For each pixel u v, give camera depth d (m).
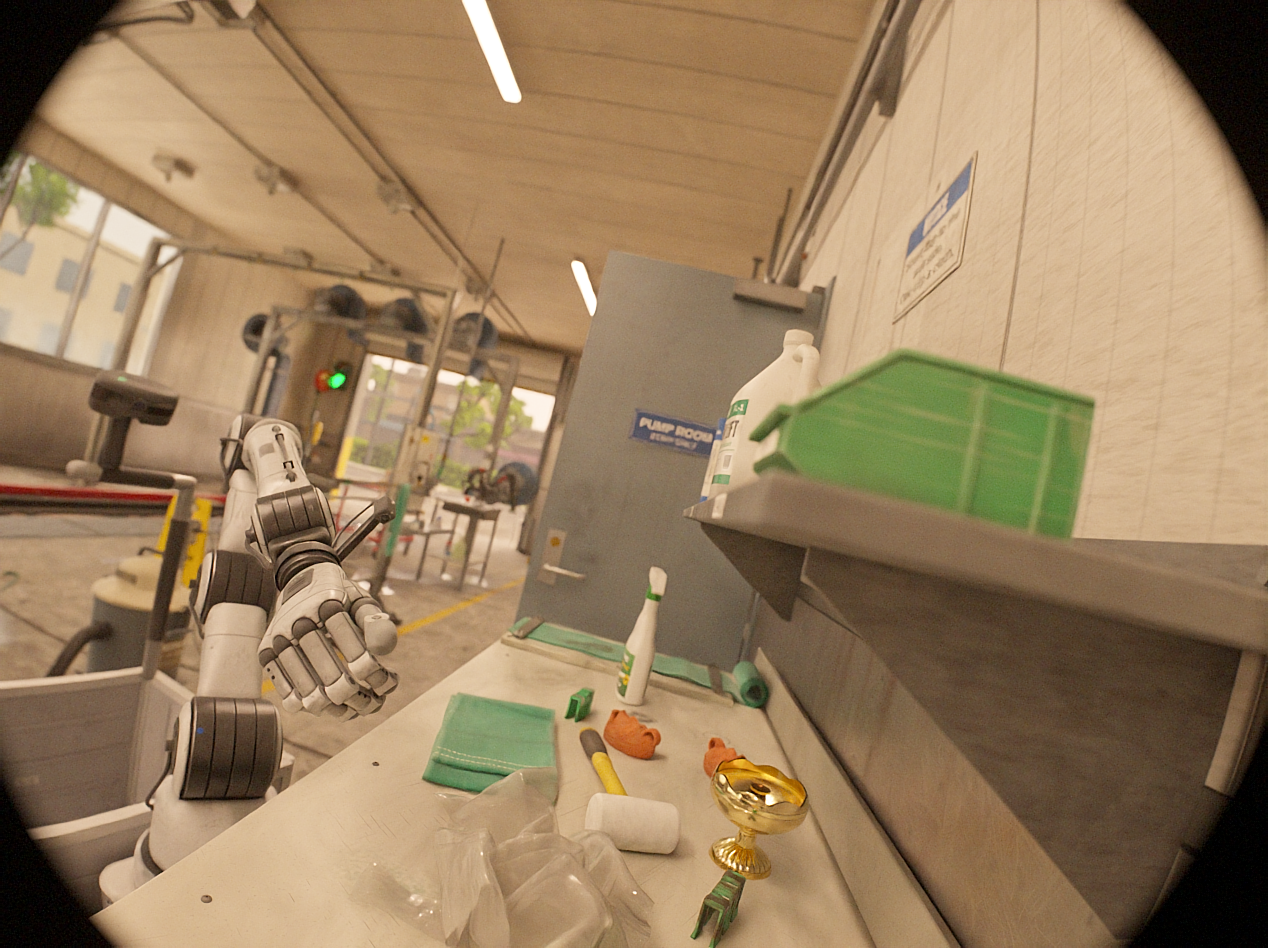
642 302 2.024
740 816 0.646
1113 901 0.271
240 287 8.730
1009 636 0.289
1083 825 0.277
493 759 0.778
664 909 0.567
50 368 6.014
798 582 1.414
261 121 4.560
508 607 5.909
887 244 1.344
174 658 2.270
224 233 7.990
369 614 0.492
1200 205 0.373
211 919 0.392
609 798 0.664
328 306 8.109
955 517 0.183
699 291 2.012
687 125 3.544
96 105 4.555
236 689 0.768
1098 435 0.469
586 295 6.930
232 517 0.890
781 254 4.535
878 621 0.295
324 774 0.652
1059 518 0.252
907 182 1.271
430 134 4.317
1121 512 0.420
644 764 0.916
